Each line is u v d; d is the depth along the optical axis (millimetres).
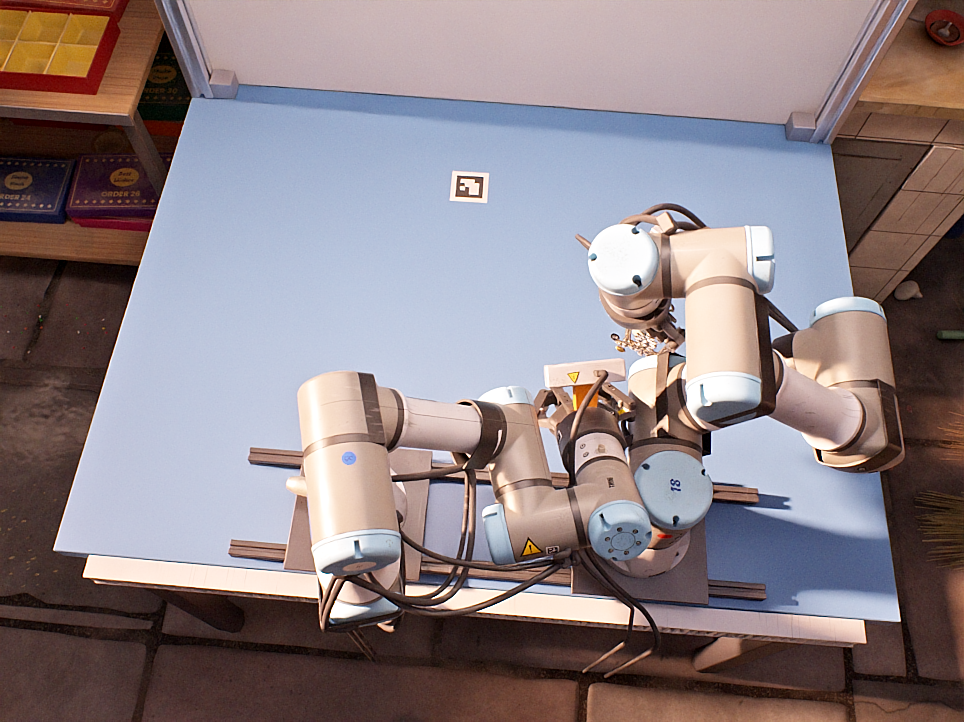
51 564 1950
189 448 1186
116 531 1130
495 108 1485
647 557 1038
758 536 1143
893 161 1670
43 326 2238
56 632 1886
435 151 1438
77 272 2315
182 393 1224
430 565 1101
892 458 785
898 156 1660
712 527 1148
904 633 1919
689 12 1281
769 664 1881
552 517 818
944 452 2122
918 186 1729
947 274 2366
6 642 1871
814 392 743
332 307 1294
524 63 1403
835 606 1102
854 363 816
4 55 1590
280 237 1351
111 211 2029
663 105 1464
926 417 2162
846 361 821
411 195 1394
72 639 1877
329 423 719
